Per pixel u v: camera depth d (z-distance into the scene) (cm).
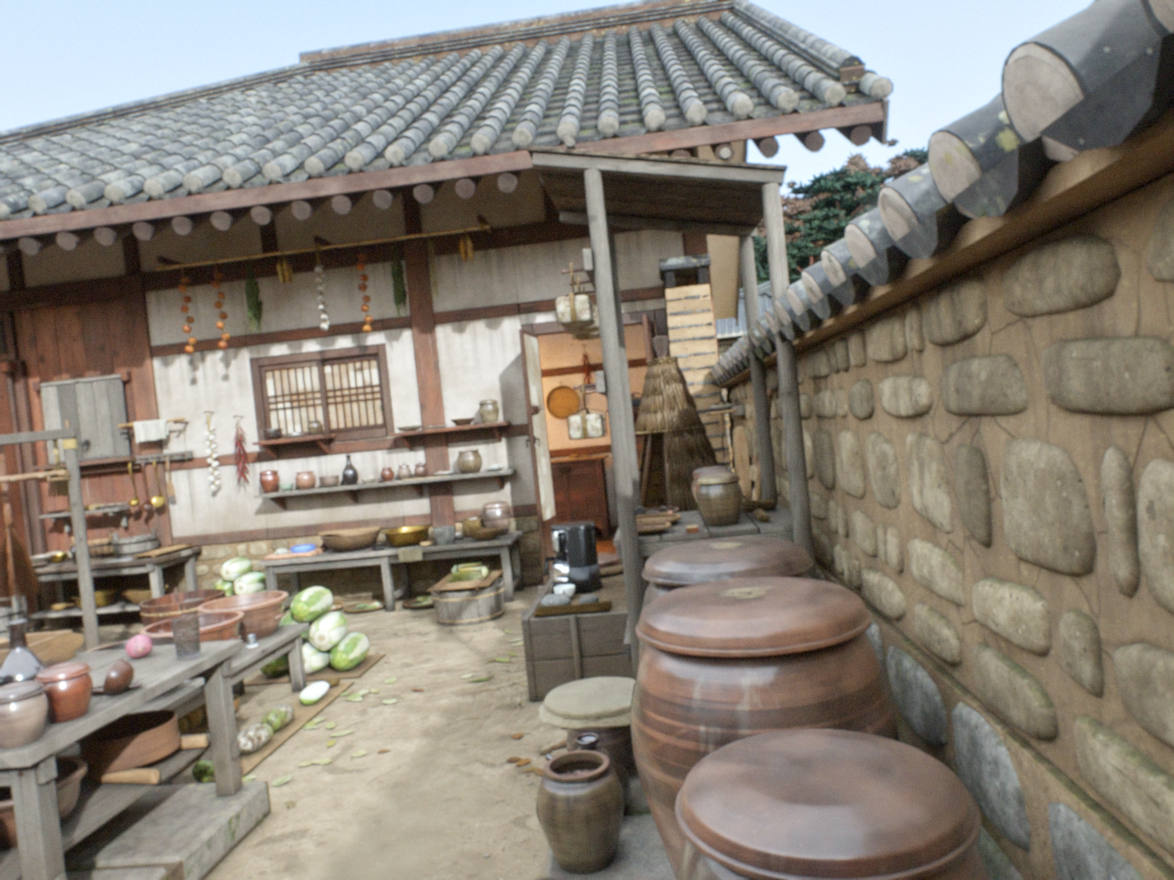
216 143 643.0
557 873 193.9
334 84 845.1
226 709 259.1
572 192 307.3
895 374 176.8
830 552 265.6
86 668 198.9
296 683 407.0
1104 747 99.2
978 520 133.4
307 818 263.8
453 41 960.4
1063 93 77.0
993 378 122.0
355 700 382.5
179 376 651.7
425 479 609.0
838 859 90.0
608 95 552.3
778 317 256.3
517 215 624.2
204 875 231.0
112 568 599.9
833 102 478.1
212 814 246.3
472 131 569.0
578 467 838.3
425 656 451.3
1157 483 83.3
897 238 132.5
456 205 628.4
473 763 295.0
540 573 626.8
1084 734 104.3
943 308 138.5
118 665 212.2
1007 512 122.2
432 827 248.9
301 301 640.1
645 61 672.2
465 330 628.4
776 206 255.0
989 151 98.0
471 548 578.5
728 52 680.5
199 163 566.0
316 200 527.0
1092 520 100.5
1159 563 84.0
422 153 527.1
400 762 302.8
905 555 182.8
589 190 260.6
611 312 261.2
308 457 643.9
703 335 567.8
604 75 639.4
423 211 631.0
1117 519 92.0
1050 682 116.5
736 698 141.6
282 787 290.8
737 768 110.1
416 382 633.4
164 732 239.3
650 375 382.9
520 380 625.5
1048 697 117.4
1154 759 92.2
